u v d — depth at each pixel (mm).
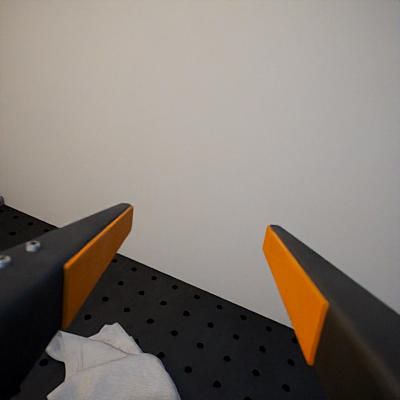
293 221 523
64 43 564
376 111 412
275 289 594
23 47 605
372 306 64
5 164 774
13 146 734
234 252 598
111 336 542
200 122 519
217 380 505
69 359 486
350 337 54
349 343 54
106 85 564
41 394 452
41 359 496
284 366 543
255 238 567
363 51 392
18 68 632
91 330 552
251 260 590
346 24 388
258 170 512
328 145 453
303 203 503
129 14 494
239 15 432
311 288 71
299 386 516
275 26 420
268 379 519
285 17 411
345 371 54
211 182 557
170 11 467
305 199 499
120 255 731
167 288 662
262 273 592
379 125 417
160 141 566
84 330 550
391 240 471
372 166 441
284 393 502
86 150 647
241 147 508
